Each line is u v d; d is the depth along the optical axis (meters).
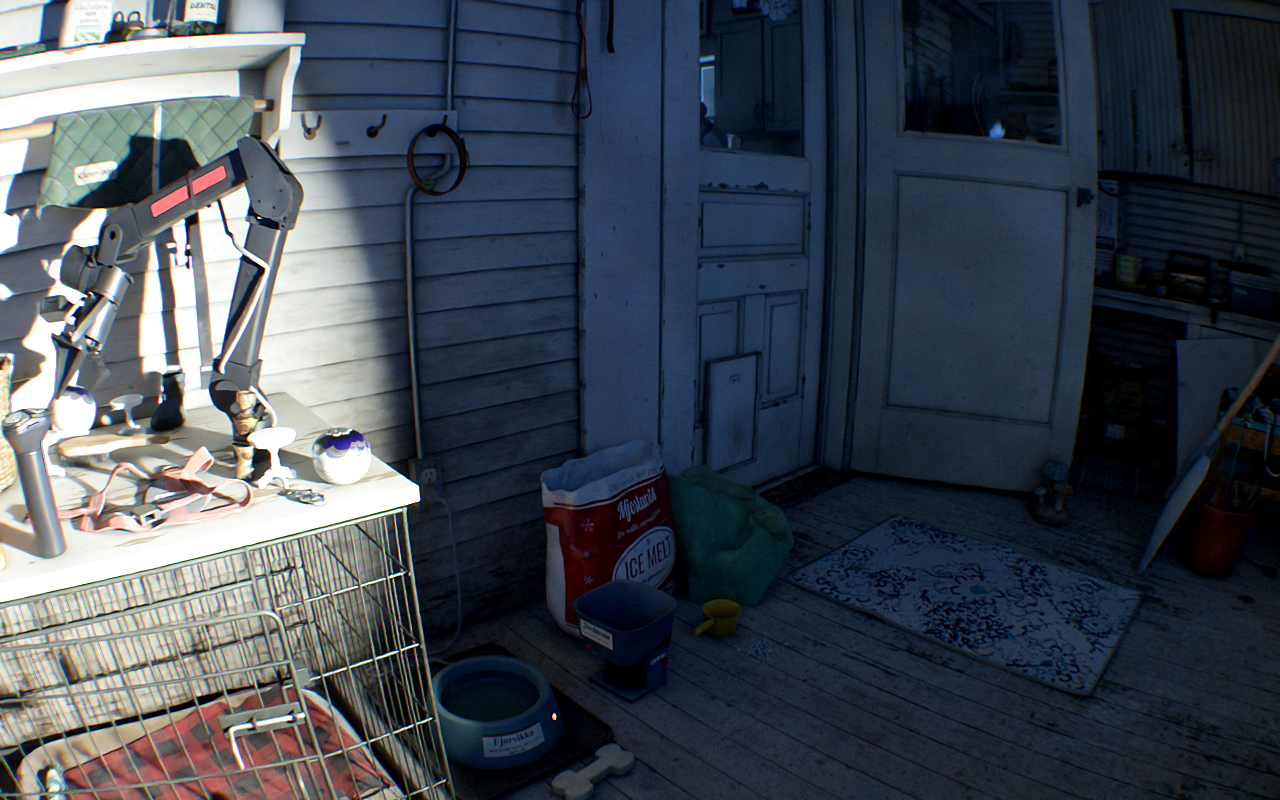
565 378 1.757
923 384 2.486
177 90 0.998
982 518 2.262
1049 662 1.427
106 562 0.596
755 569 1.804
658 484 1.721
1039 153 2.117
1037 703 1.300
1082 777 1.045
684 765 1.227
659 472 1.724
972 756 1.178
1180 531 2.011
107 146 0.858
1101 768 1.055
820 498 2.478
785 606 1.794
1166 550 1.894
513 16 1.457
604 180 1.691
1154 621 1.520
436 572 1.600
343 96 1.252
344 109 1.257
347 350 1.370
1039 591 1.748
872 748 1.241
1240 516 1.565
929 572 1.911
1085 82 1.976
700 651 1.606
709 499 1.885
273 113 1.060
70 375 0.729
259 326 0.875
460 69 1.408
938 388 2.465
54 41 0.810
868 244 2.449
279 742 1.109
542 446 1.747
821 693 1.431
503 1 1.427
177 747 1.023
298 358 1.300
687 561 1.831
